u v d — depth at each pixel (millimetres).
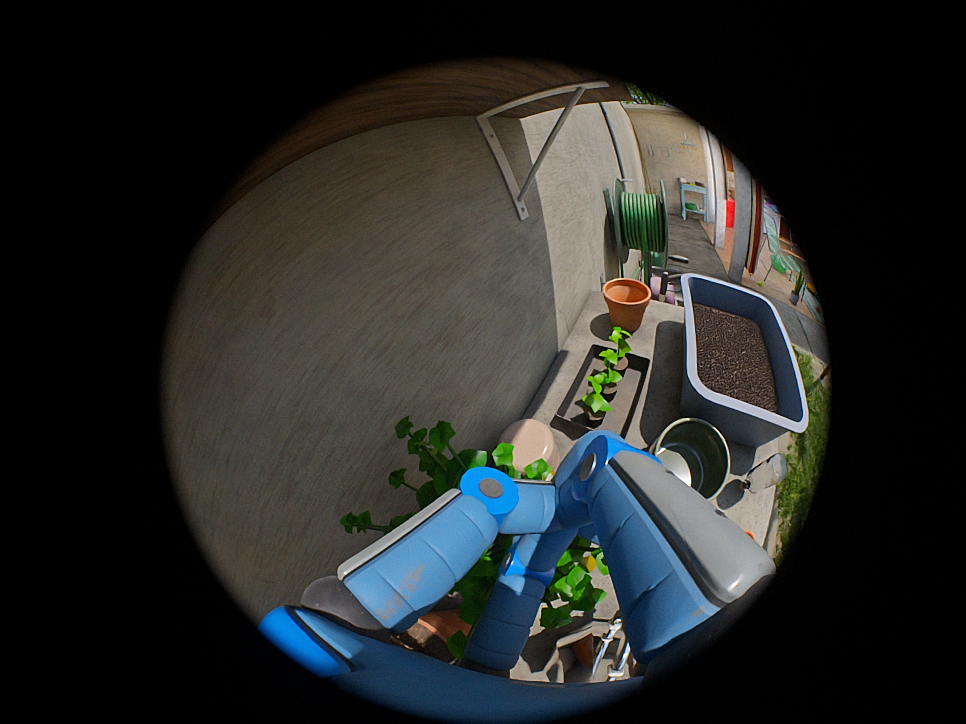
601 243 565
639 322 400
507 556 72
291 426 128
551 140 139
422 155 126
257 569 84
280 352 110
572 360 442
